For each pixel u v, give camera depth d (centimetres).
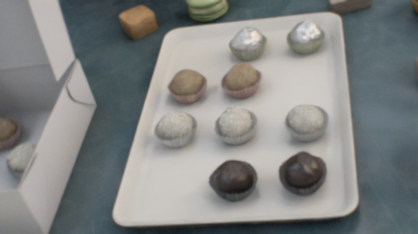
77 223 51.0
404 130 51.8
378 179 48.3
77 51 72.2
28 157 55.2
